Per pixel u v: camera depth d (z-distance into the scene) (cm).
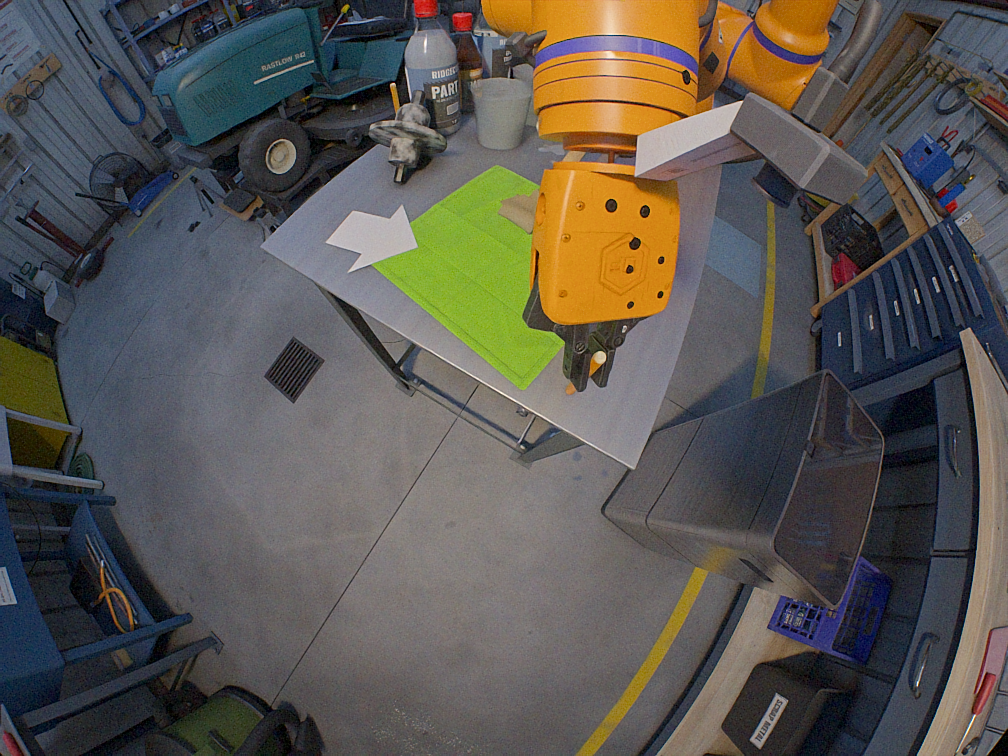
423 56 33.5
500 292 36.2
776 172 6.9
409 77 37.4
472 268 37.3
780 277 143.2
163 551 83.0
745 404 61.7
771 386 118.4
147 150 155.3
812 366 123.1
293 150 119.7
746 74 39.7
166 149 152.5
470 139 48.0
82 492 84.3
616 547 95.8
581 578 92.0
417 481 102.7
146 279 133.1
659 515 64.2
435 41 32.1
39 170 72.6
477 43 43.3
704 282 137.0
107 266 139.5
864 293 90.4
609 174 15.1
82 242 136.2
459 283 36.5
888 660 33.3
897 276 69.0
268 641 76.6
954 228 41.0
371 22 117.6
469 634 84.3
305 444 105.2
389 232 39.0
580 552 95.3
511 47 12.1
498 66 47.6
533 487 103.2
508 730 69.7
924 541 45.5
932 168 53.7
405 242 38.2
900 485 67.1
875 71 111.2
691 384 117.7
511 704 74.2
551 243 17.4
